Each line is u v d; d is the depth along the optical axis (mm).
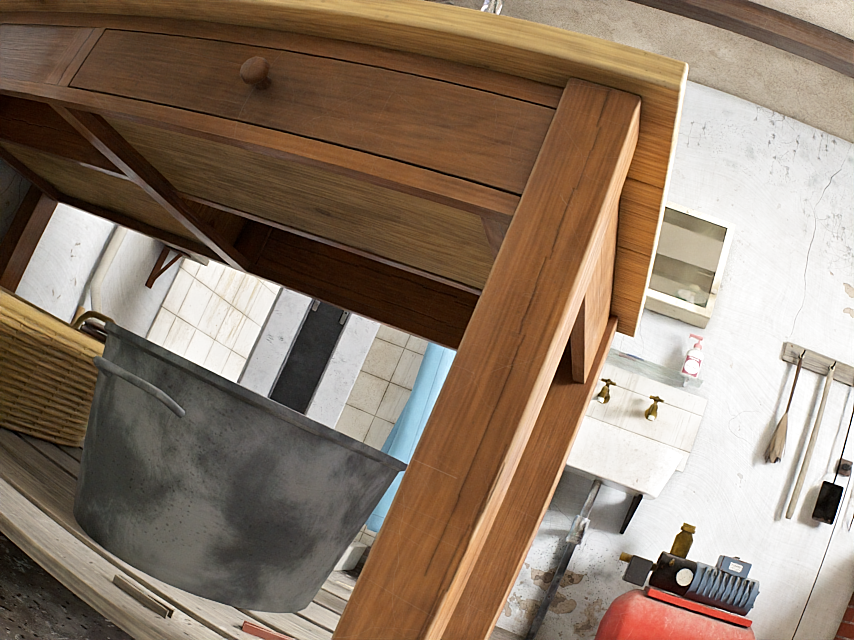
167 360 713
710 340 2714
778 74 2697
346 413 2935
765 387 2602
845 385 2517
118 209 1478
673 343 2745
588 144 593
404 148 657
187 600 701
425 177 643
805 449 2485
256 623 740
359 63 705
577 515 2383
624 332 1259
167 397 672
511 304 565
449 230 778
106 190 1337
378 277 1336
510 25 620
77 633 856
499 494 550
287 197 903
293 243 1398
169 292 2371
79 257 1921
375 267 1344
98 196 1435
